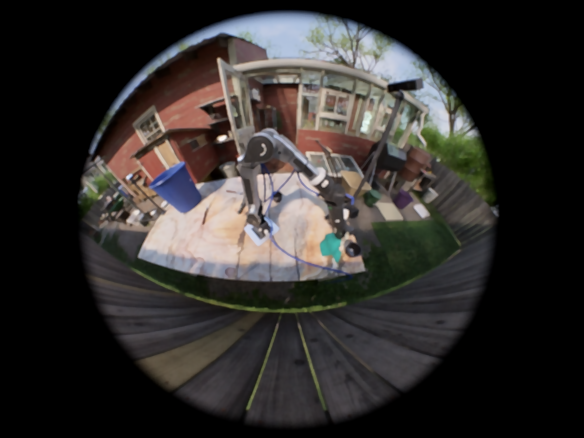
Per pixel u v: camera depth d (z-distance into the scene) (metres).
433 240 1.131
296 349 0.234
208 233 0.527
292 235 0.521
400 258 1.048
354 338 0.239
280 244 0.492
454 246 0.940
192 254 0.445
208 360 0.119
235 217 0.595
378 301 0.612
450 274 0.315
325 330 0.366
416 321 0.164
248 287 0.971
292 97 2.507
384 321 0.281
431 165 1.556
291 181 0.811
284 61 0.616
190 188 0.577
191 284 0.919
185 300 0.613
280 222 0.569
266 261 0.442
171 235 0.511
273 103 2.673
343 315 0.535
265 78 2.027
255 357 0.179
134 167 1.424
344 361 0.139
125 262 0.854
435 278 0.452
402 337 0.134
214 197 0.722
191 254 0.444
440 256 0.909
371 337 0.208
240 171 0.246
